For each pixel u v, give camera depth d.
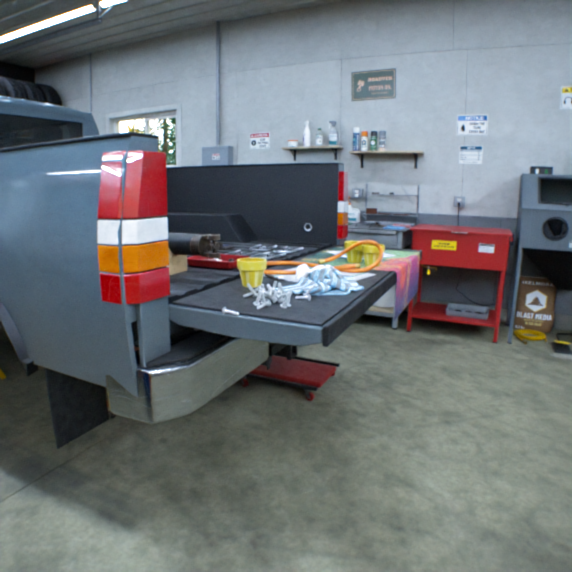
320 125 4.595
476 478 1.868
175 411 1.341
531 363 3.150
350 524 1.619
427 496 1.766
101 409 1.768
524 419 2.357
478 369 3.070
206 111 5.162
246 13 4.595
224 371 1.532
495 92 3.802
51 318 1.394
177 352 1.387
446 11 3.836
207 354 1.434
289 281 1.701
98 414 1.754
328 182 2.781
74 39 5.189
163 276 1.314
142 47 5.401
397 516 1.654
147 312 1.285
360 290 1.557
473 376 2.954
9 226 1.412
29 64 6.120
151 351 1.316
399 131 4.256
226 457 2.064
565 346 3.451
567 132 3.605
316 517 1.661
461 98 3.943
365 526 1.606
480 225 4.089
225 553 1.474
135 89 5.566
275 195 2.958
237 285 1.628
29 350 1.510
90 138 1.239
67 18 4.341
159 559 1.435
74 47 5.501
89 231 1.236
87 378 1.395
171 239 1.787
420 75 4.061
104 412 1.784
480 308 3.954
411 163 4.266
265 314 1.261
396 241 3.839
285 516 1.668
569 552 1.422
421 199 4.290
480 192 4.034
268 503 1.744
